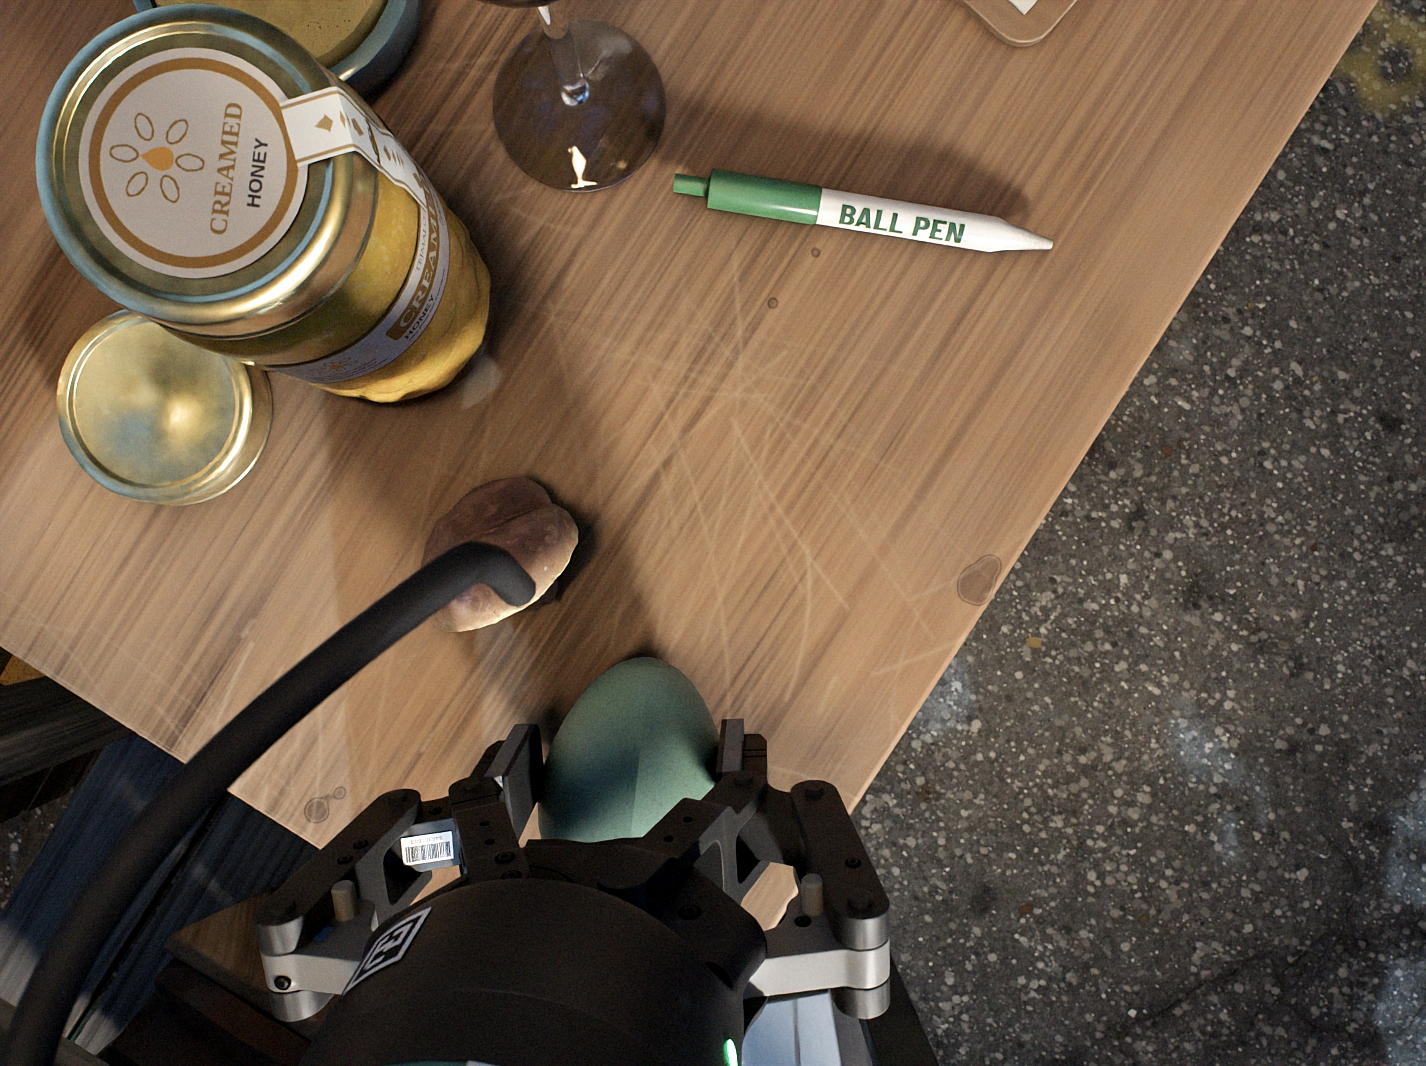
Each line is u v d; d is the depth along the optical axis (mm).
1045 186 328
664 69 324
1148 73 327
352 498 327
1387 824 1162
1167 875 1159
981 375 329
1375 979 1167
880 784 1150
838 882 206
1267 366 1142
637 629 330
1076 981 1161
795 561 330
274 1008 207
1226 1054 1167
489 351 326
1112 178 328
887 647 332
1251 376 1142
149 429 312
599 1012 143
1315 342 1142
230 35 192
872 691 332
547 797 285
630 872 201
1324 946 1165
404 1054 130
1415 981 1168
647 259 326
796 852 244
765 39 325
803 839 229
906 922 1155
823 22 325
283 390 326
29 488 325
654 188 326
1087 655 1149
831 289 328
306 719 329
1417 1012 1169
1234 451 1145
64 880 637
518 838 272
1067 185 328
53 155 192
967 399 329
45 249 323
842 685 332
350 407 326
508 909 160
